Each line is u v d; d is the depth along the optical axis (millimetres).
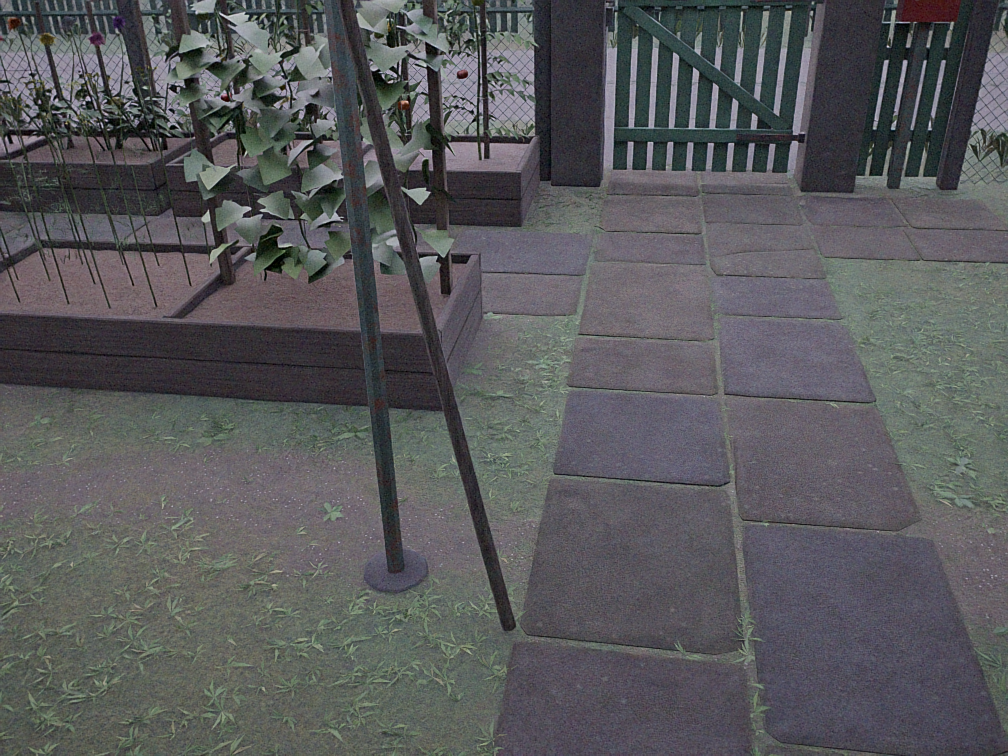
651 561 2412
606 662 2101
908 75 4926
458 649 2153
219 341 3135
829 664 2079
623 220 4842
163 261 3754
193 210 5062
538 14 5066
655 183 5418
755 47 5000
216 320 3130
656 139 5300
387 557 2368
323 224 3257
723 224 4750
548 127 5361
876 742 1890
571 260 4349
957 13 4669
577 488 2710
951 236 4501
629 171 5656
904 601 2251
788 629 2180
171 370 3230
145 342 3189
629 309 3832
